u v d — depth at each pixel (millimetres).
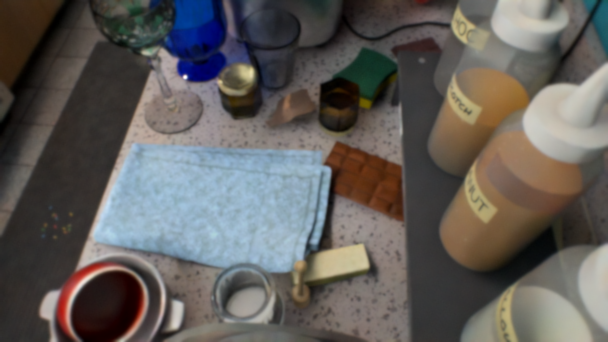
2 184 1642
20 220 1555
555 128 262
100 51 2029
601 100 245
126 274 468
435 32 721
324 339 269
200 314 478
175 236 503
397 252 513
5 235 1523
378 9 755
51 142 1744
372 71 636
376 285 492
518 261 413
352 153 581
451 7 756
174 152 581
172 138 609
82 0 2248
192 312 479
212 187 546
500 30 329
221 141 605
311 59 690
